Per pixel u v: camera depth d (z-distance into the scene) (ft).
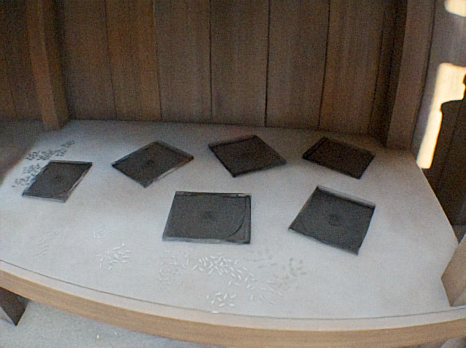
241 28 2.496
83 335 2.171
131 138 2.718
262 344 1.353
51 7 2.404
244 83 2.739
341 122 2.807
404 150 2.587
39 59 2.528
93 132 2.829
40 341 2.031
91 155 2.479
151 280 1.487
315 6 2.324
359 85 2.610
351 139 2.732
